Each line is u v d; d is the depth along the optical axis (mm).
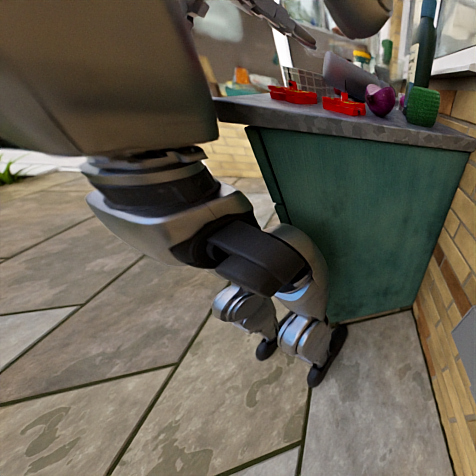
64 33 105
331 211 387
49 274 723
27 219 899
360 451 508
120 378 540
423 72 412
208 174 236
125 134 147
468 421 440
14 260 741
